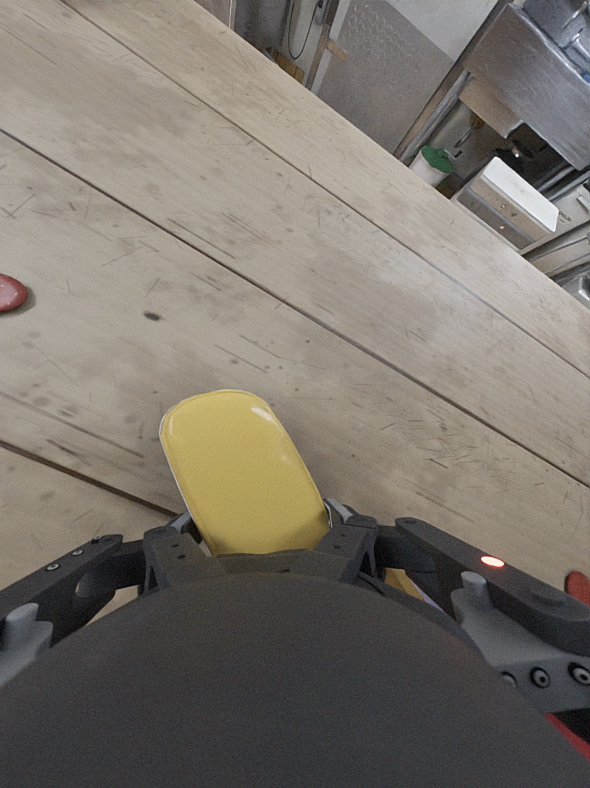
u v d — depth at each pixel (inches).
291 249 9.58
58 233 6.76
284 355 7.98
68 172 7.50
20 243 6.36
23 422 5.27
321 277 9.66
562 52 55.32
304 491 4.90
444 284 12.45
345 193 12.01
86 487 5.30
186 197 8.64
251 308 8.11
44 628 2.14
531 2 53.34
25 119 7.49
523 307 14.54
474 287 13.35
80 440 5.50
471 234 15.22
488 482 9.25
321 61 72.71
